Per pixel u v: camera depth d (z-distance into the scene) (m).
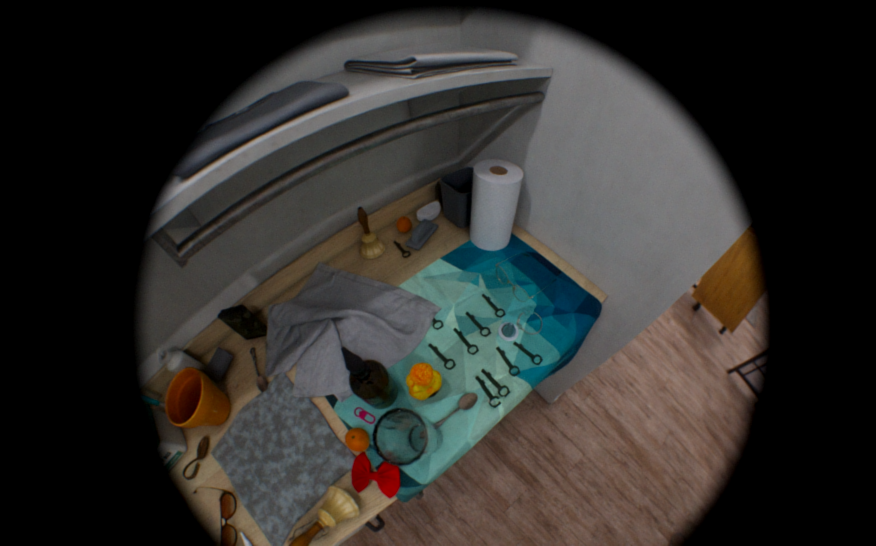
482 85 0.563
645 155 0.398
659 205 0.439
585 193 0.572
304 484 0.473
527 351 0.612
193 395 0.500
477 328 0.653
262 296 0.665
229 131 0.237
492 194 0.603
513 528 1.139
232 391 0.570
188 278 0.474
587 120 0.443
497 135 0.654
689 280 0.470
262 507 0.439
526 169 0.664
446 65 0.322
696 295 1.670
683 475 1.181
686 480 1.163
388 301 0.690
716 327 1.672
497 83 0.530
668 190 0.403
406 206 0.827
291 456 0.501
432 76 0.316
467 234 0.810
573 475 1.256
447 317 0.667
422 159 0.747
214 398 0.482
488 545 1.100
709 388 1.434
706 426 1.310
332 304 0.688
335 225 0.712
